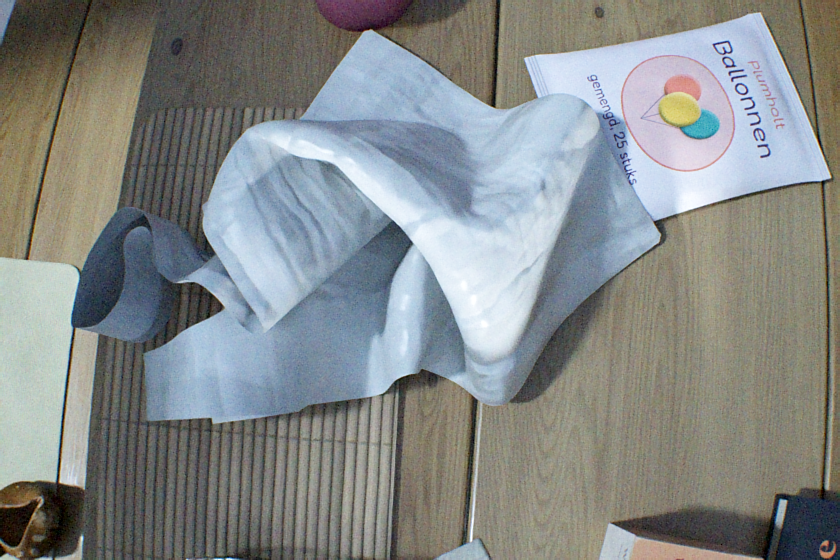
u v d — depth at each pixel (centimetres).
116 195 80.3
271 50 50.6
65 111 82.4
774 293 47.0
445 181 41.2
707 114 47.0
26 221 79.9
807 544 41.8
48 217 79.9
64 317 77.4
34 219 80.2
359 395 45.4
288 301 39.6
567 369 46.3
